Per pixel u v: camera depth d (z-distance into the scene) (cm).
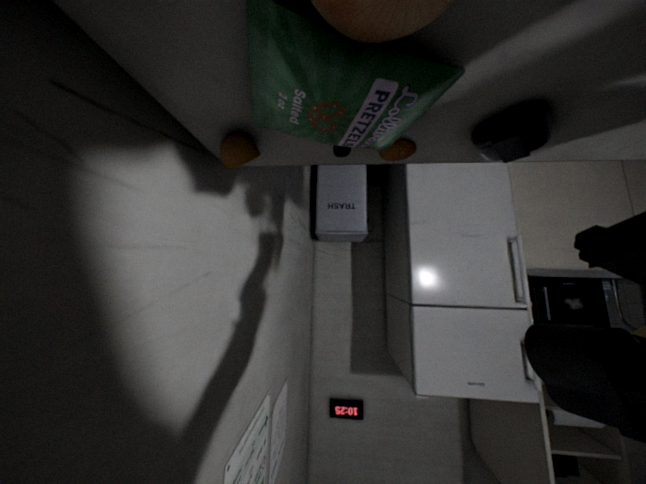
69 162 16.8
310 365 170.4
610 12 13.9
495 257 112.2
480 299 109.3
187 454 30.7
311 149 30.5
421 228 117.9
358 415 158.8
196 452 32.7
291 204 96.8
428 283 112.7
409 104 18.1
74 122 17.1
